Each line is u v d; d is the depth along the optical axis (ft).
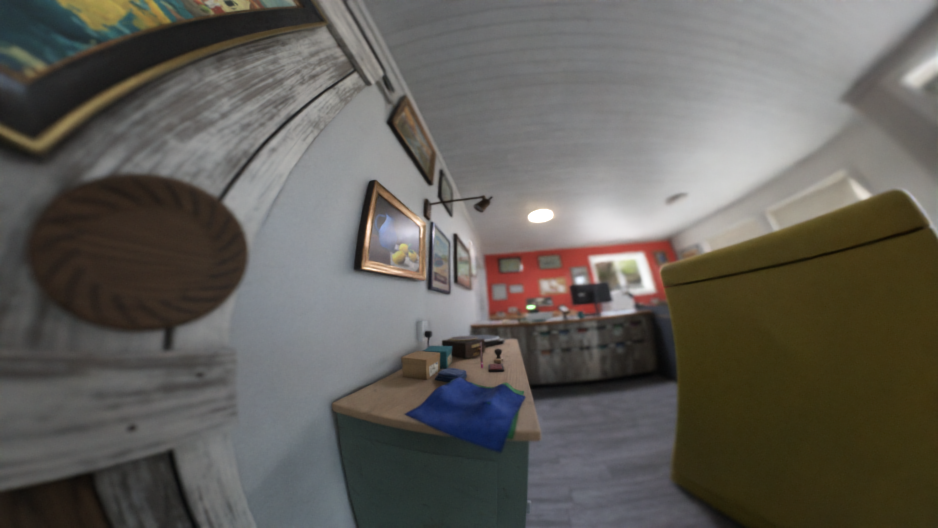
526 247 14.261
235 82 0.491
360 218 1.908
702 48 1.283
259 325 0.823
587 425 2.973
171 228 0.391
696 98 2.383
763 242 1.040
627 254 12.699
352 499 0.676
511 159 5.433
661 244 12.350
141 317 0.260
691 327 1.748
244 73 0.509
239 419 0.505
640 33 1.457
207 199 0.497
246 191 0.721
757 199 5.121
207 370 0.405
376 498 0.674
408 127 3.083
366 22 1.479
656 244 12.455
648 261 12.167
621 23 1.379
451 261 5.364
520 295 13.399
